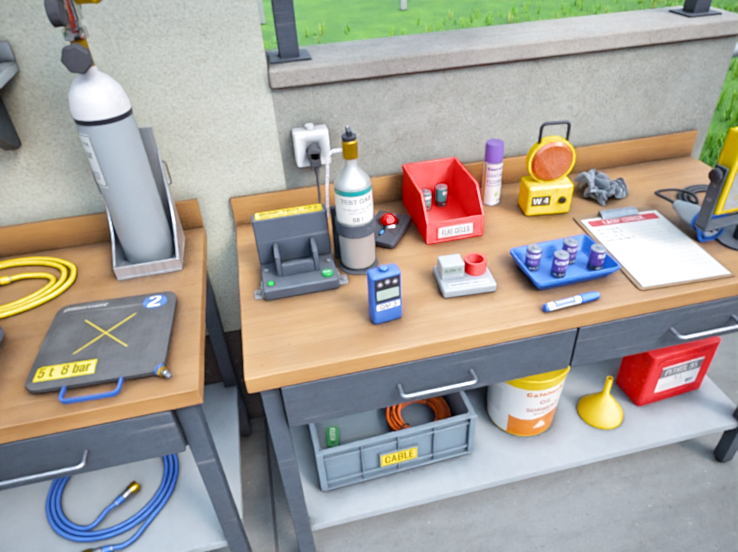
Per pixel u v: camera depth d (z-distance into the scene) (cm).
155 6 117.8
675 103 161.5
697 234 132.4
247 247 141.0
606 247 132.7
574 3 945.6
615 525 160.2
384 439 143.8
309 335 113.3
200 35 123.0
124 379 101.7
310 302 121.9
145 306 116.3
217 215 149.0
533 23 153.6
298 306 121.0
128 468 152.8
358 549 158.0
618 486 170.0
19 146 125.4
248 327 116.1
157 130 132.7
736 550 152.9
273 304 121.9
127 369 102.3
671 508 163.5
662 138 165.5
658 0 947.9
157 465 153.2
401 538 160.0
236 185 145.3
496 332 112.4
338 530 162.8
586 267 126.9
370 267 130.8
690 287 120.1
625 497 167.0
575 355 123.0
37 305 121.8
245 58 127.8
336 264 133.1
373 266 131.1
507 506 166.4
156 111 130.1
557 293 120.5
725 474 171.6
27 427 96.3
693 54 153.6
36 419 96.2
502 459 156.6
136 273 128.5
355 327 114.6
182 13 119.7
